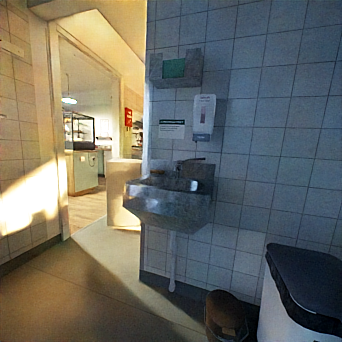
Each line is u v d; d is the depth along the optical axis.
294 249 0.735
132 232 1.824
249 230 0.892
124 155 2.509
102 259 1.371
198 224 0.654
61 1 1.056
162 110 0.938
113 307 0.973
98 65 1.840
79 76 3.947
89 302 0.995
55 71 1.347
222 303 0.830
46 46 1.272
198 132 0.804
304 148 0.758
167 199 0.644
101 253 1.445
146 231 1.102
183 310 0.980
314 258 0.676
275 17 0.717
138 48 2.362
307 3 0.678
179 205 0.643
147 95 0.951
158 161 0.982
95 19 1.707
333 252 0.786
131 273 1.240
